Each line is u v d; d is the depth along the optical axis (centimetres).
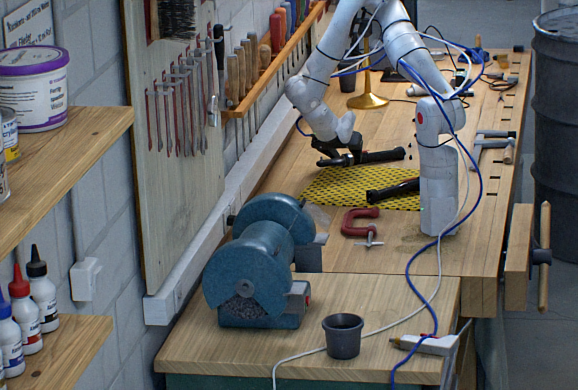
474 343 421.0
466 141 429.0
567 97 549.8
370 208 374.9
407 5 663.3
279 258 303.0
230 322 316.7
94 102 271.5
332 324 304.5
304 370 299.1
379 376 296.3
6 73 196.8
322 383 299.8
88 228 269.8
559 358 493.6
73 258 262.1
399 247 355.1
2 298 202.0
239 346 308.7
